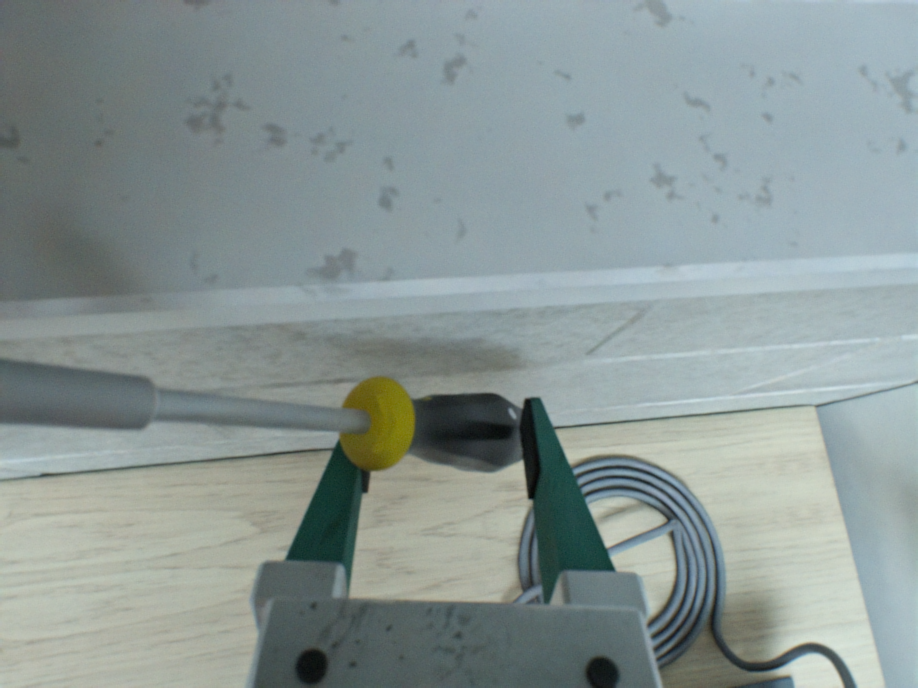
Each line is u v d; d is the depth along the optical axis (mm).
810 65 175
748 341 264
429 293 146
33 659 431
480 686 112
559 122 159
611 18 170
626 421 544
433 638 118
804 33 178
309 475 485
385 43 159
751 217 159
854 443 544
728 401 474
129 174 141
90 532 455
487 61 161
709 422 539
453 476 499
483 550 488
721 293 170
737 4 177
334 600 123
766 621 501
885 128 172
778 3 179
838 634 506
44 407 95
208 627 449
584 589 144
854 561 554
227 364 208
